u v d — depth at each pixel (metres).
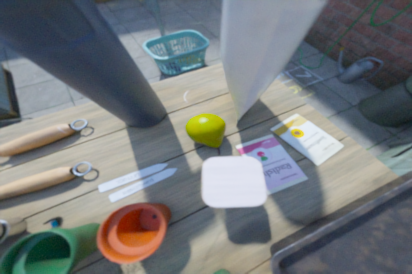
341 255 0.196
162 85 0.326
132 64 0.168
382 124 1.236
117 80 0.159
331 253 0.197
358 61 1.305
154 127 0.279
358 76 1.357
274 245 0.191
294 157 0.258
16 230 0.196
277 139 0.273
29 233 0.204
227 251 0.199
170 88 0.322
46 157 0.251
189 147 0.263
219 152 0.255
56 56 0.117
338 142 0.267
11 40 0.103
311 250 0.198
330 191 0.234
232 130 0.279
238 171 0.154
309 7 0.094
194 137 0.219
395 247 0.201
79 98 1.326
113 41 0.136
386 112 1.149
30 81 1.405
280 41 0.116
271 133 0.278
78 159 0.250
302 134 0.272
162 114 0.273
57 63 0.123
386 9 1.126
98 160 0.250
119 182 0.234
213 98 0.313
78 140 0.265
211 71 0.347
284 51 0.127
